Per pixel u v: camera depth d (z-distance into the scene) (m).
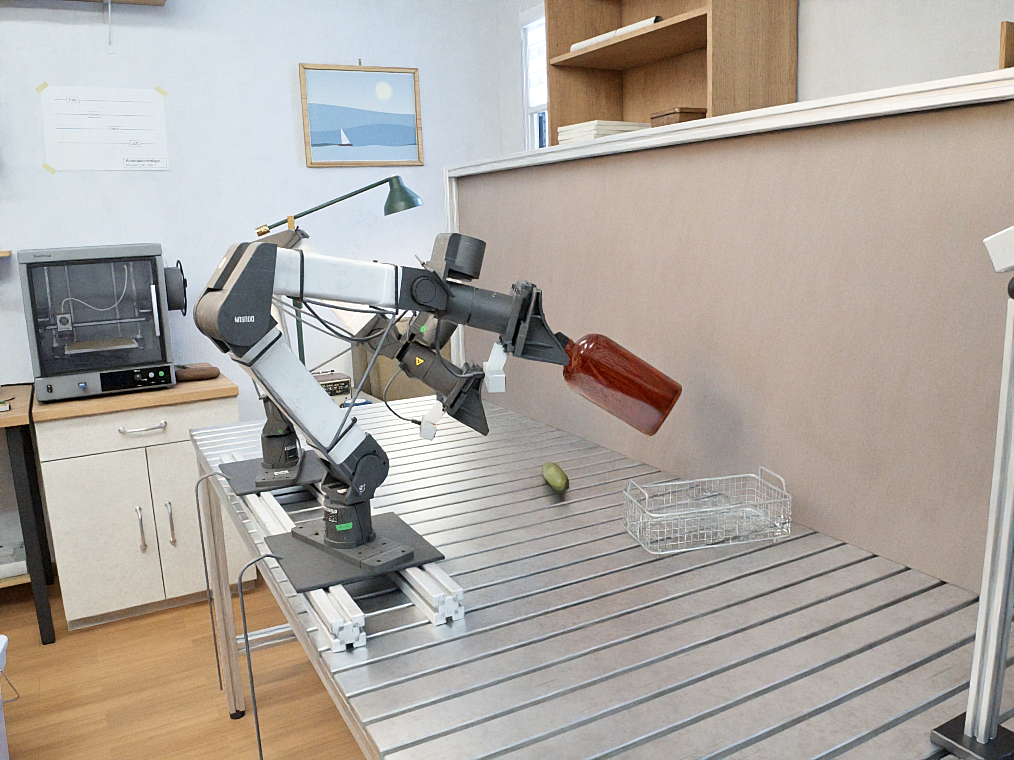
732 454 1.355
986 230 0.921
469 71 3.557
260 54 3.115
